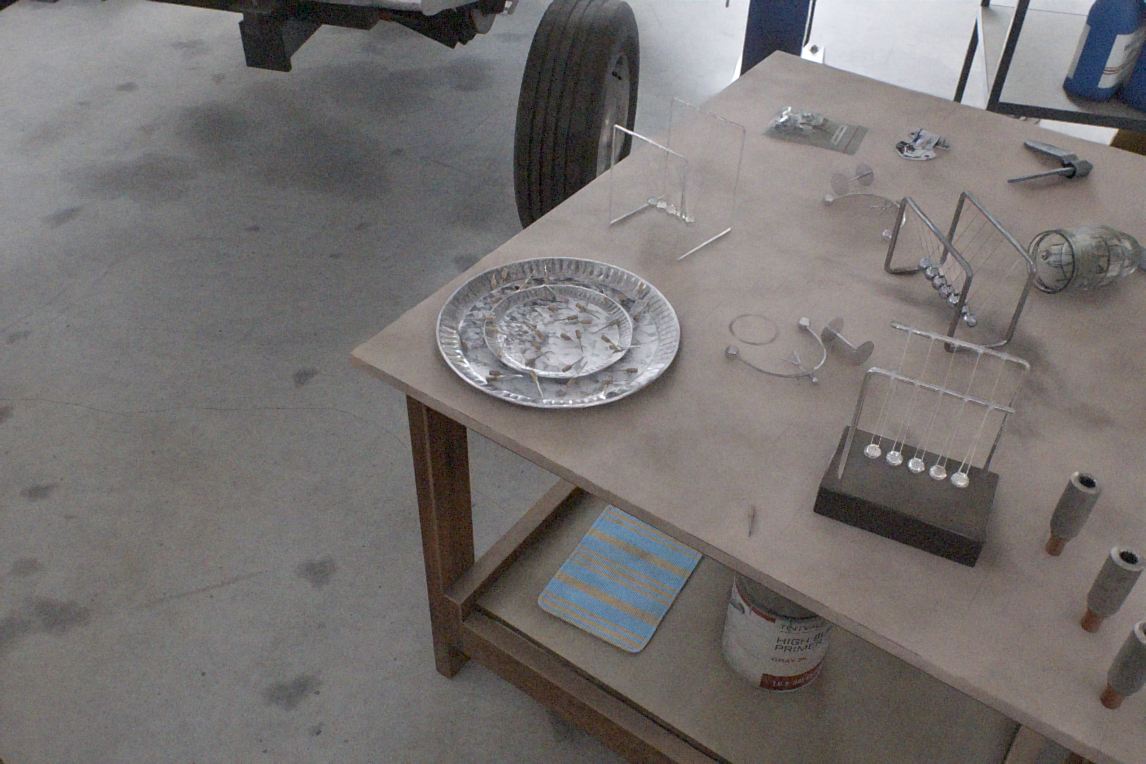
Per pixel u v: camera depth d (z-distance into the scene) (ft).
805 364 4.532
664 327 4.680
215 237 9.843
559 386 4.376
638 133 11.647
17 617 6.555
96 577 6.805
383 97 12.146
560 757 5.934
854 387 4.425
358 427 7.938
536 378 4.352
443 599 5.774
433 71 12.712
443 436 5.064
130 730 5.991
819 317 4.792
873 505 3.718
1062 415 4.326
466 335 4.619
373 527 7.189
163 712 6.082
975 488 3.785
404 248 9.791
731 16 14.282
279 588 6.777
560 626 5.713
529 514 6.185
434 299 4.817
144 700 6.138
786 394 4.379
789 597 3.643
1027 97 8.442
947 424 4.265
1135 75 8.234
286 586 6.790
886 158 5.951
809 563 3.694
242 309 9.013
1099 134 11.921
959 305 4.430
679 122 6.218
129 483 7.439
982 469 3.814
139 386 8.224
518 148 8.534
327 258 9.632
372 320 8.946
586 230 5.295
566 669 5.576
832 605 3.558
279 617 6.606
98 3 14.008
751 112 6.343
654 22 14.052
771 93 6.549
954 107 6.467
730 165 5.842
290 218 10.129
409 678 6.296
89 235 9.810
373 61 12.880
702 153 5.938
